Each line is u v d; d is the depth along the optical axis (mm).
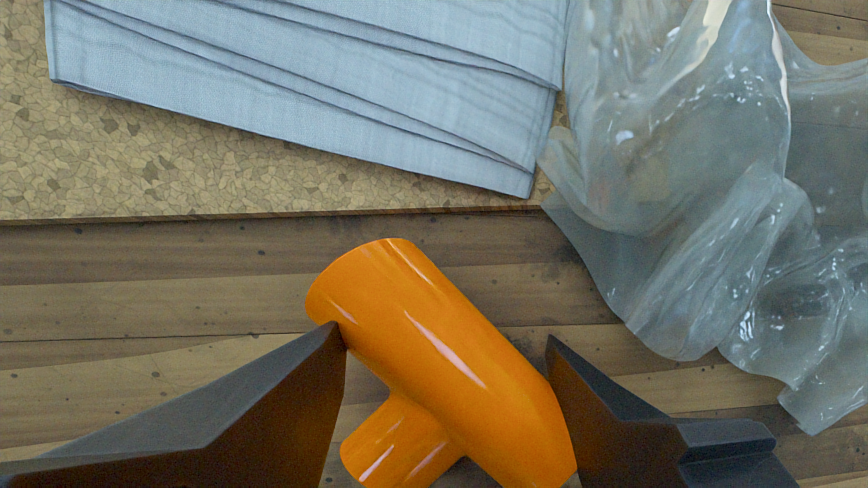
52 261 107
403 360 97
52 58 94
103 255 109
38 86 97
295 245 119
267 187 112
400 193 120
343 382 96
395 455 106
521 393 108
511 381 107
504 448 106
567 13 119
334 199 116
